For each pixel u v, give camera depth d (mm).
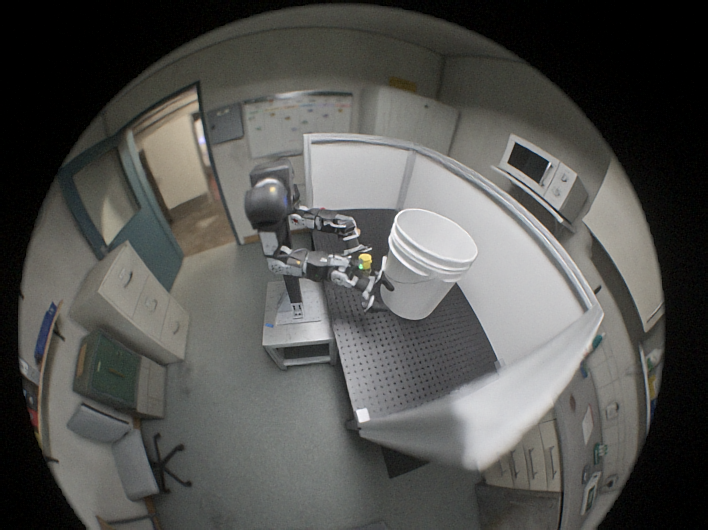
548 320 428
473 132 804
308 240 2135
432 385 654
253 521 805
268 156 1248
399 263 604
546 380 108
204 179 2338
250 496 908
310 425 1206
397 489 993
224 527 726
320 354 1463
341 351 708
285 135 1142
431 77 592
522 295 535
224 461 1011
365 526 842
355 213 1199
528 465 537
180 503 736
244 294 1714
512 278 568
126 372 777
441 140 1064
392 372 676
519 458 616
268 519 833
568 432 342
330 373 1395
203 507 779
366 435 453
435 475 1030
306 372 1389
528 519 339
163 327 1126
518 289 550
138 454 558
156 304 1017
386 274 694
